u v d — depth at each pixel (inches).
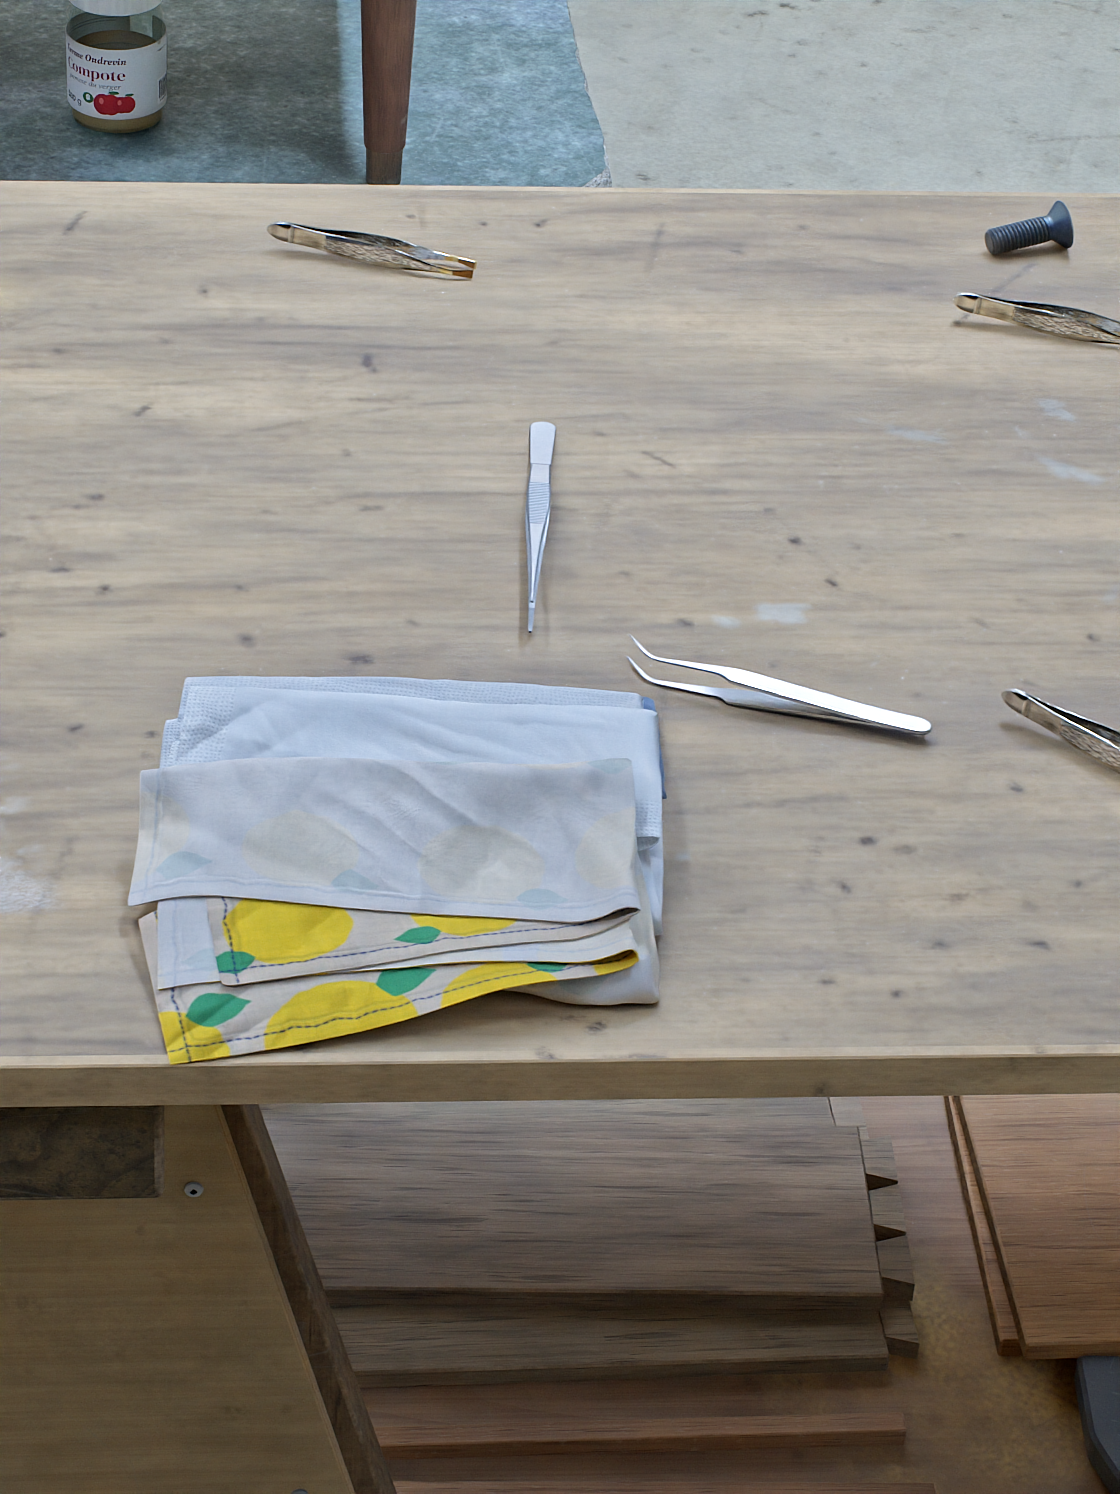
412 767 51.34
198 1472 56.62
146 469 59.99
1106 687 56.44
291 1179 70.39
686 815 53.26
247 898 50.04
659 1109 73.21
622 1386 67.69
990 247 67.27
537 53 130.24
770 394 62.96
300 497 59.56
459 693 53.66
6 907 50.76
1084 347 64.84
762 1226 70.03
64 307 64.07
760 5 140.92
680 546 58.99
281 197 67.73
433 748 52.36
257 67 128.18
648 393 62.78
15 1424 55.70
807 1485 65.45
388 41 118.04
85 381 62.11
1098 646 57.32
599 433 61.64
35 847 51.86
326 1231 69.30
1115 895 52.29
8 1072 48.18
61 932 50.39
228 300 64.57
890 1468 66.41
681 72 135.90
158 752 53.81
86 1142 49.13
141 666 55.53
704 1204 70.44
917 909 51.79
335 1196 70.08
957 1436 67.13
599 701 53.69
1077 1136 72.57
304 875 50.36
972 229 68.15
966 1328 69.37
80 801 52.77
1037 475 61.30
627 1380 67.82
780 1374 68.15
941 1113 74.22
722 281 66.06
